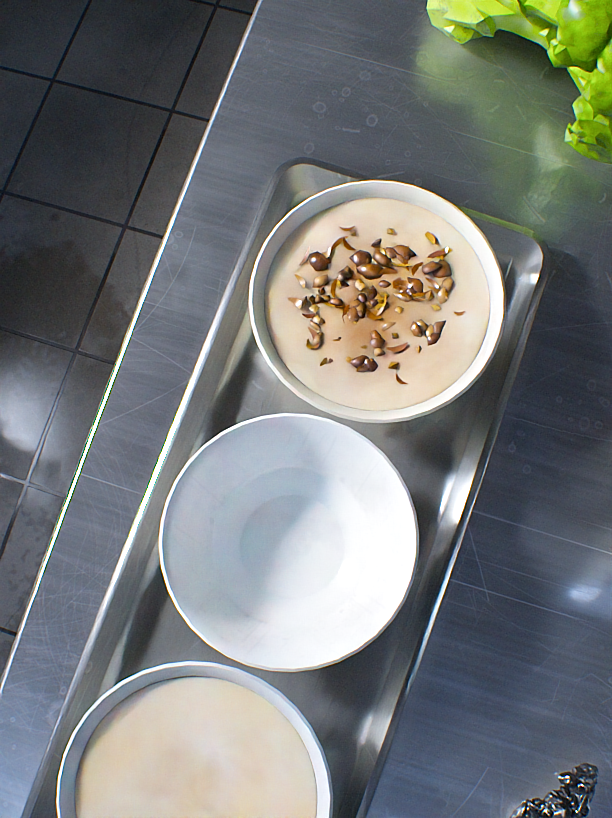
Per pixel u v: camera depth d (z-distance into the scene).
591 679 0.497
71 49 1.501
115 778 0.447
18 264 1.423
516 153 0.562
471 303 0.496
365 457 0.475
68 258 1.423
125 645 0.504
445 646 0.503
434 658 0.501
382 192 0.505
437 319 0.496
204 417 0.527
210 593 0.479
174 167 1.453
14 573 1.324
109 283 1.414
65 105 1.479
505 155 0.562
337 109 0.570
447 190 0.558
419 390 0.485
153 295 0.546
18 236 1.432
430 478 0.521
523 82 0.573
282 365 0.486
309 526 0.505
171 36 1.503
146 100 1.478
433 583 0.494
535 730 0.492
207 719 0.453
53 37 1.507
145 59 1.495
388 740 0.474
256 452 0.489
